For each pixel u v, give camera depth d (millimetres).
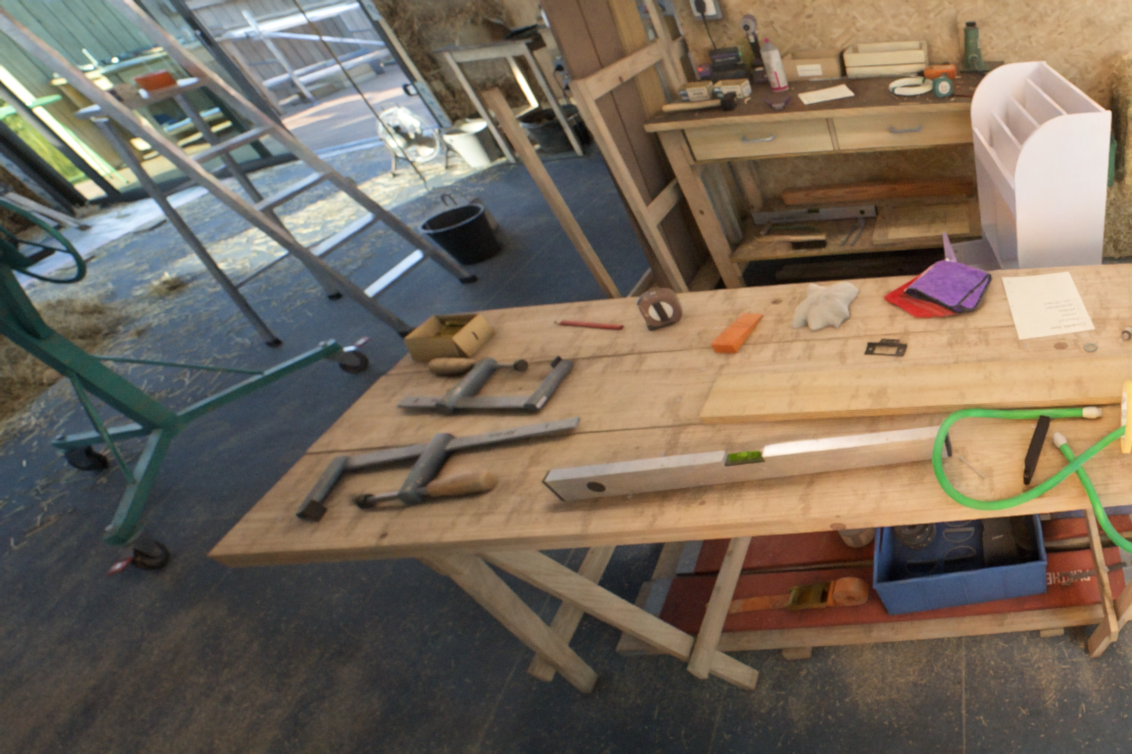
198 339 2206
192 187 3585
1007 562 1403
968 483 812
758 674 1316
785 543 1472
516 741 1165
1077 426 896
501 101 1616
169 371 2040
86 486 1585
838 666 1341
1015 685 1325
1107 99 2627
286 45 5303
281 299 2446
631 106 1941
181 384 1981
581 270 2619
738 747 1196
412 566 1460
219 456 1713
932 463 778
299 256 1912
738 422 885
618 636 1360
